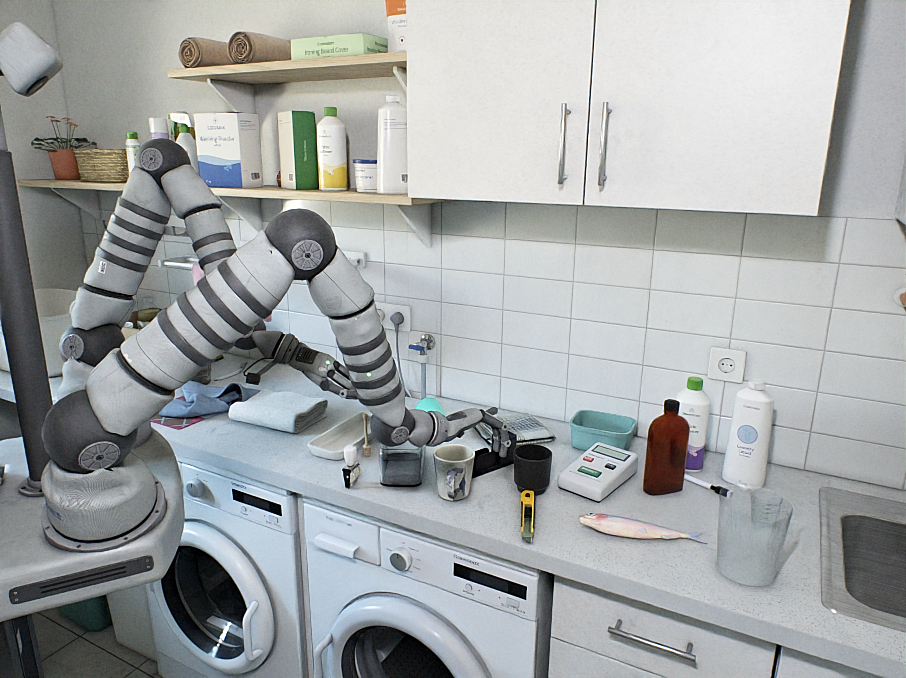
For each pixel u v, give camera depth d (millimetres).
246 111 2059
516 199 1405
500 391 1898
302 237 892
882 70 1307
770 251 1475
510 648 1346
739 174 1188
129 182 1272
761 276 1496
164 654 2011
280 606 1675
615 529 1255
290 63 1686
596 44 1253
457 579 1362
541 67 1313
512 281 1798
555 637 1304
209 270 1275
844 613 1057
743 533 1287
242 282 888
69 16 2408
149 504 994
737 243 1504
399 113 1643
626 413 1730
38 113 2451
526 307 1796
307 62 1660
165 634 1973
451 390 1979
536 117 1342
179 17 2155
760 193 1179
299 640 1678
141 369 875
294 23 1946
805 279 1455
